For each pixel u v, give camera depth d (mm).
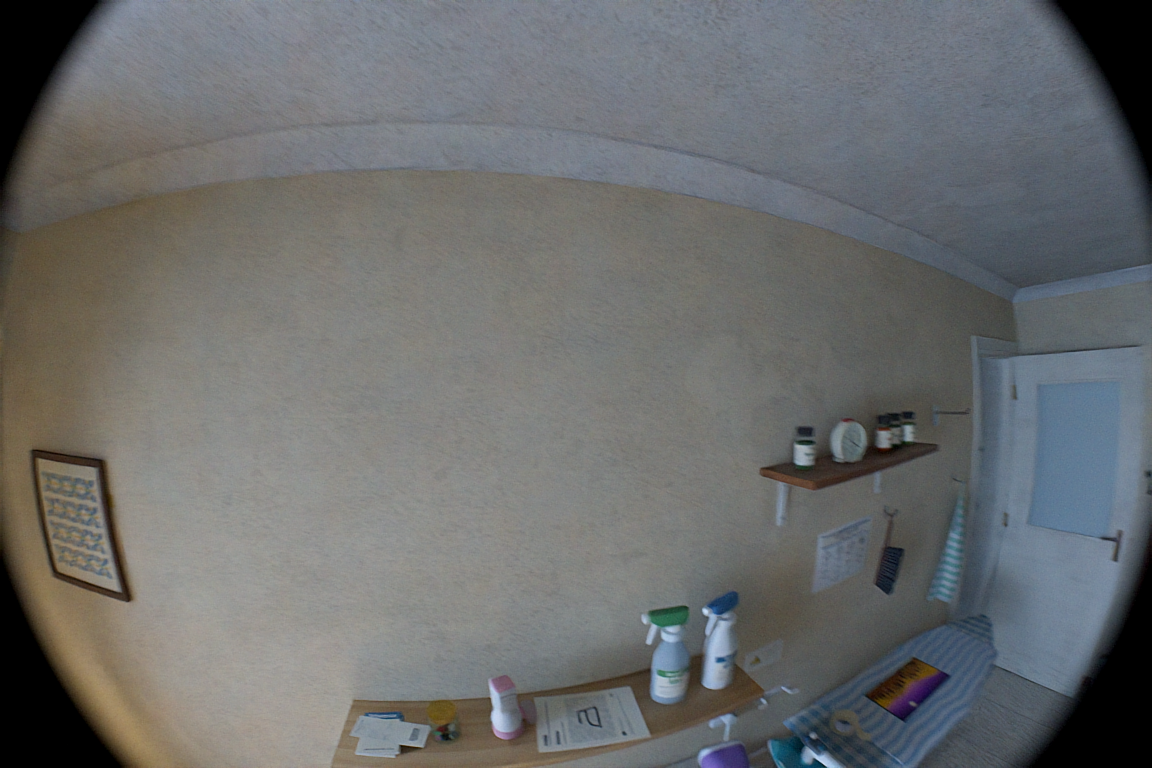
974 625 844
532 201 700
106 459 431
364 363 608
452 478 637
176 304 504
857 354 917
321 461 577
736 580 778
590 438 705
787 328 845
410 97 522
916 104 440
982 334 1227
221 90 373
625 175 741
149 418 476
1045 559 1031
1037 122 335
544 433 684
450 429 641
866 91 451
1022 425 1322
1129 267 662
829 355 882
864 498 909
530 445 676
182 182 496
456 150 644
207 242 526
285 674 511
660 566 729
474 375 657
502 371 670
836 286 907
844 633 888
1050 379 1155
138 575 430
